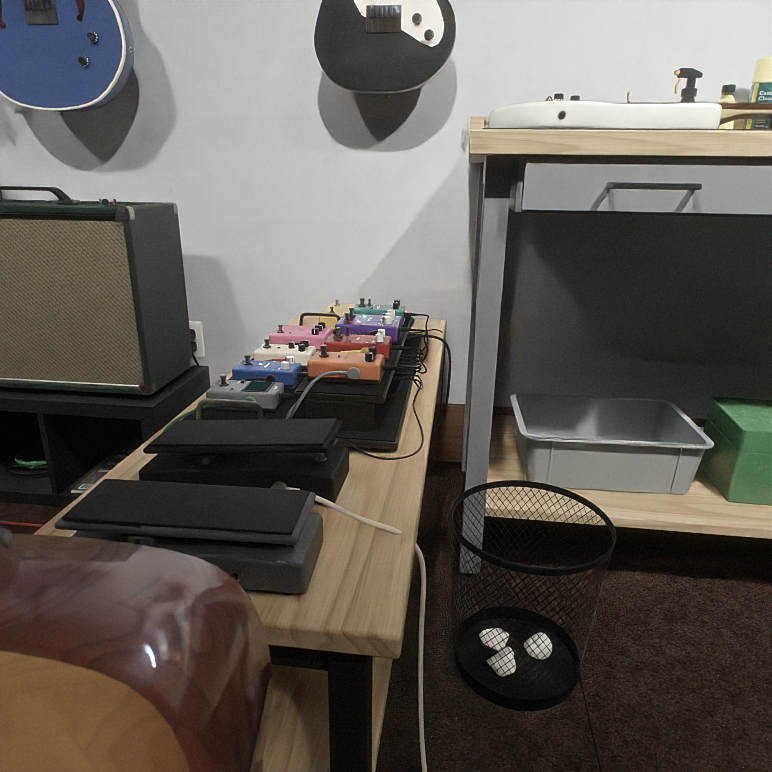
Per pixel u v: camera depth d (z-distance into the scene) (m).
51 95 1.456
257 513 0.568
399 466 0.814
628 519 1.196
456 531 0.938
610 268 1.580
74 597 0.299
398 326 1.111
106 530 0.551
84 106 1.455
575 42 1.420
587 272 1.591
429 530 1.465
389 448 0.844
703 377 1.644
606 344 1.648
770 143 0.903
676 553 1.388
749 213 0.948
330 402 0.863
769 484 1.232
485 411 1.159
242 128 1.583
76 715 0.259
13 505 1.548
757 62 1.313
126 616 0.292
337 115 1.542
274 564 0.544
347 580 0.584
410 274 1.654
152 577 0.331
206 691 0.285
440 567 1.326
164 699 0.259
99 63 1.420
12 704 0.260
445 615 1.182
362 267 1.665
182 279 1.571
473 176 1.548
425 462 0.830
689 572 1.321
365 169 1.577
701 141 0.914
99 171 1.671
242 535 0.541
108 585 0.315
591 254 1.575
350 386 0.888
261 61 1.523
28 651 0.257
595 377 1.683
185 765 0.259
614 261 1.573
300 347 1.137
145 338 1.396
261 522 0.554
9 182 1.715
